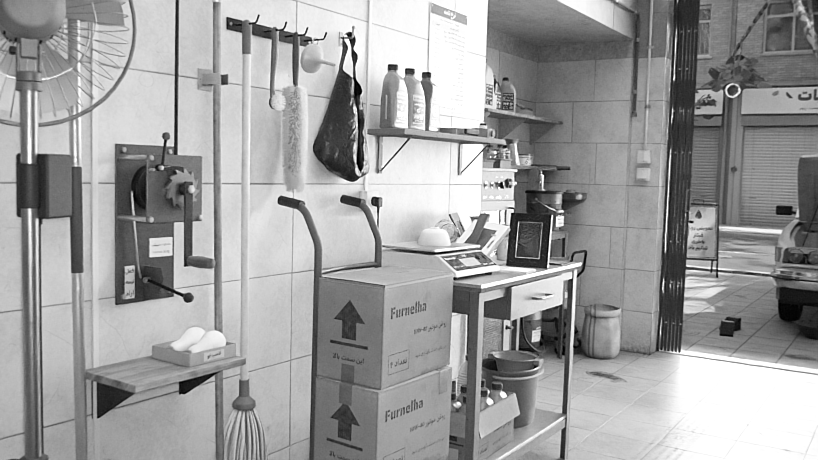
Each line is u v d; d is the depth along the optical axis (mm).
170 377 1871
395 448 2268
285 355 2527
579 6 4415
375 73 2833
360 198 2632
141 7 1977
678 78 5279
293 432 2585
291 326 2543
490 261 2816
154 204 1897
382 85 2874
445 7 3198
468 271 2655
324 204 2640
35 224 1467
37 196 1461
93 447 1940
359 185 2797
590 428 3738
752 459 3365
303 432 2628
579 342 5465
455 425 2671
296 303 2555
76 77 1781
